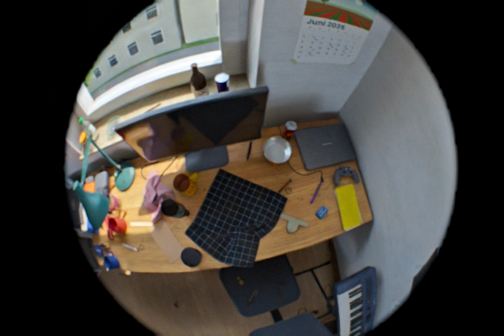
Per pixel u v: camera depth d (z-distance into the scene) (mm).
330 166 926
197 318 1152
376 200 848
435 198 419
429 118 403
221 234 774
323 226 823
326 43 523
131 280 1178
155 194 763
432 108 367
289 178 888
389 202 740
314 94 840
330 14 381
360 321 599
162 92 791
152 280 1232
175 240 744
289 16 398
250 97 537
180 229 767
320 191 878
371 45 514
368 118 798
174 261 712
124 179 786
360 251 1029
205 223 786
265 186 866
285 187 872
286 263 999
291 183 880
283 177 887
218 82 670
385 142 715
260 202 839
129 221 744
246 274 959
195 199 820
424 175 489
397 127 611
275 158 907
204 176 859
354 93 848
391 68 519
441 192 380
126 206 767
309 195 868
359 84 782
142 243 718
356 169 934
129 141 543
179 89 800
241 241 775
